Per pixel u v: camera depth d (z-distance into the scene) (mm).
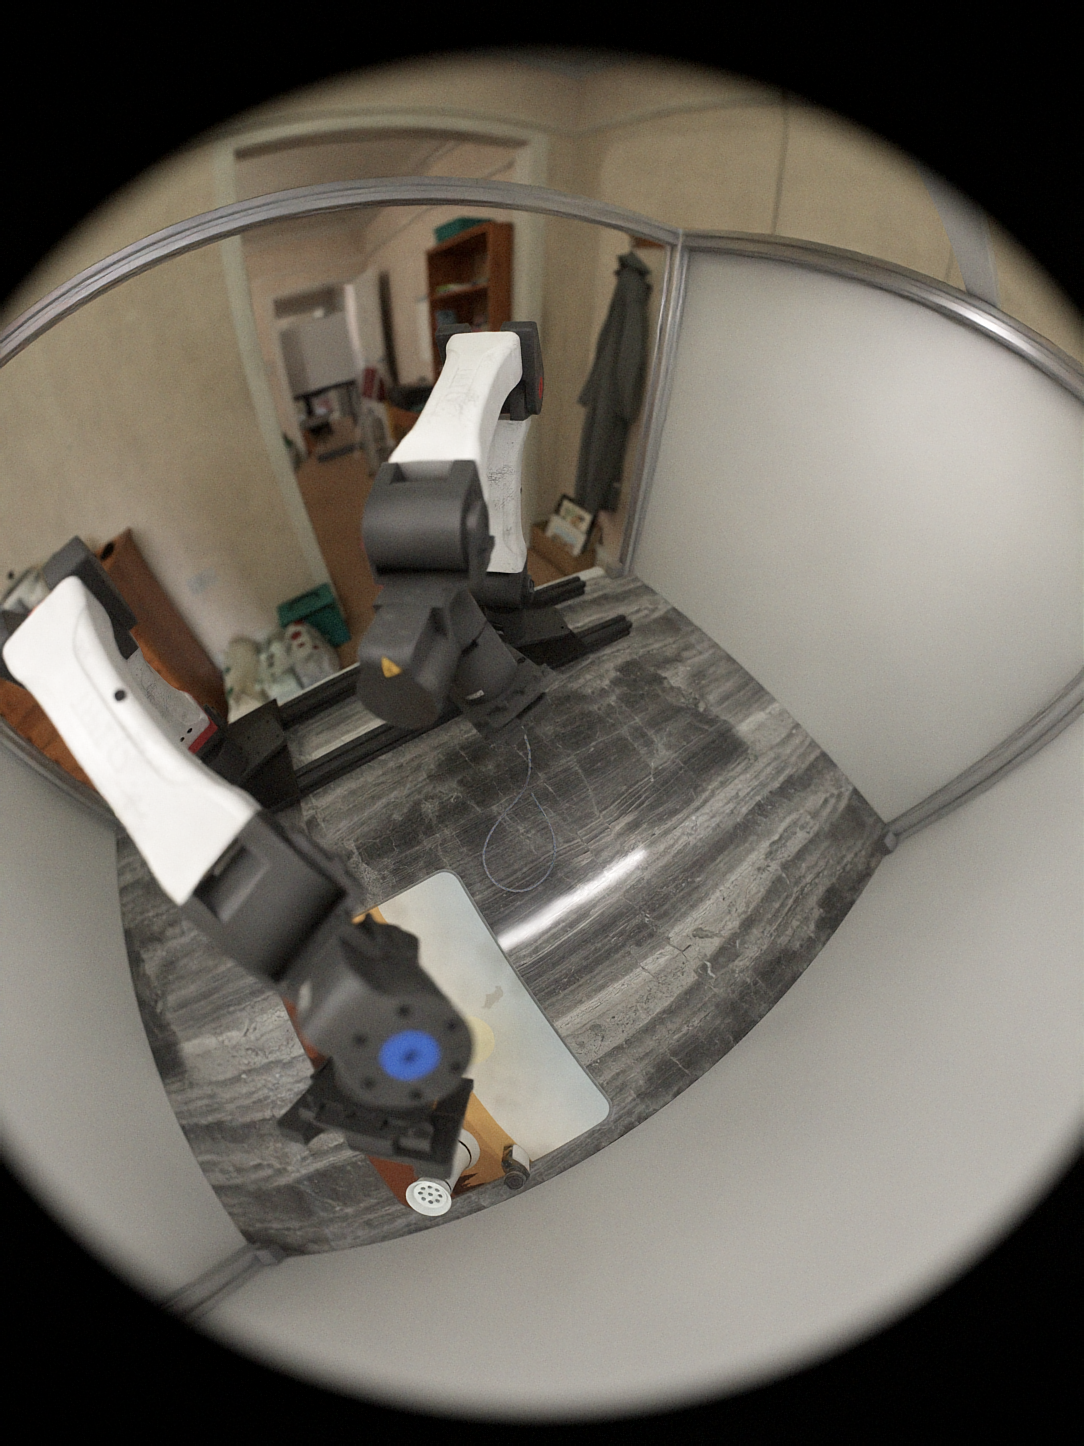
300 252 1552
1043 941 93
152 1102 204
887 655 408
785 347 291
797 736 589
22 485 392
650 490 642
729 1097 254
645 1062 343
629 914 441
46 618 95
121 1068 197
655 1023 368
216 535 1160
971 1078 76
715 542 588
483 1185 251
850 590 420
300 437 3306
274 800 464
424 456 213
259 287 1648
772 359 318
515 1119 303
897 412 234
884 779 479
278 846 161
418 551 223
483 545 244
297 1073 307
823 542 422
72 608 105
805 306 229
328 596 1582
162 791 132
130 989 302
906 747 426
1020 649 226
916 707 392
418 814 504
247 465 1049
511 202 169
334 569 2136
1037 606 189
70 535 677
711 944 418
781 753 570
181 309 435
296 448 3387
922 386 188
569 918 439
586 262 905
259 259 1377
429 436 216
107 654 126
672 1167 197
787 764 559
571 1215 183
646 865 475
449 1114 172
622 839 494
